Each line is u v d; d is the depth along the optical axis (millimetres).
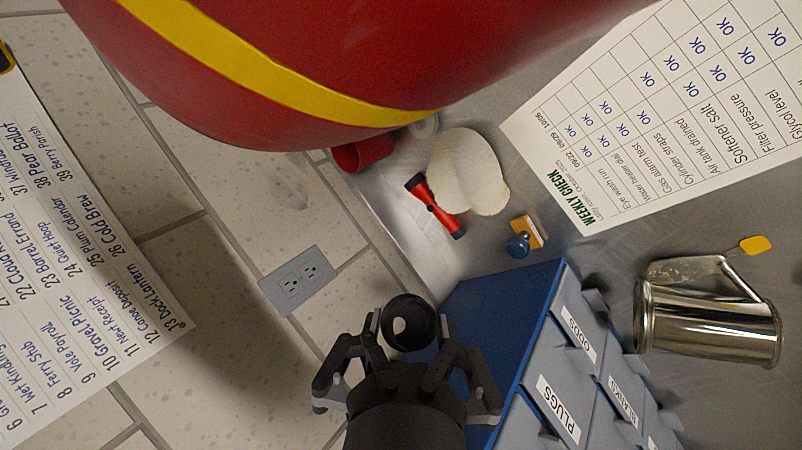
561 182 377
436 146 415
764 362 255
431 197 512
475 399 191
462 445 144
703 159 272
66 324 287
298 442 373
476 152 385
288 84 51
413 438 132
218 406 340
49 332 277
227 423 339
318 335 440
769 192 251
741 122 242
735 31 218
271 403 373
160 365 324
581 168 353
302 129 70
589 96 311
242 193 452
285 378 393
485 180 386
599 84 299
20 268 280
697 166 278
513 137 389
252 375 373
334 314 466
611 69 286
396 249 571
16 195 297
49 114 343
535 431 266
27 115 326
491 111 392
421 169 527
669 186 302
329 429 399
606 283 406
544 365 308
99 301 310
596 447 310
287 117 63
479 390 190
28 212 299
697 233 306
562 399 305
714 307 283
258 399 366
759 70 219
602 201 355
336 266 498
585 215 378
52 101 349
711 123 256
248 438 345
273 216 467
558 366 322
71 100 362
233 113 63
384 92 54
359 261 528
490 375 203
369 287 520
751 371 331
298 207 498
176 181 404
